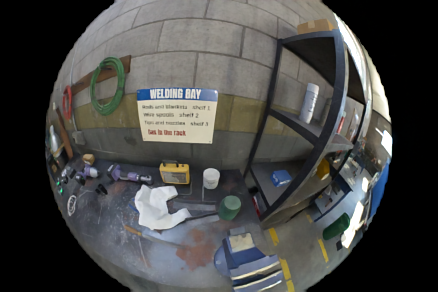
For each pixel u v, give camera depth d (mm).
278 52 369
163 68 379
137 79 372
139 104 437
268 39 344
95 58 179
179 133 560
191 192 545
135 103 433
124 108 428
